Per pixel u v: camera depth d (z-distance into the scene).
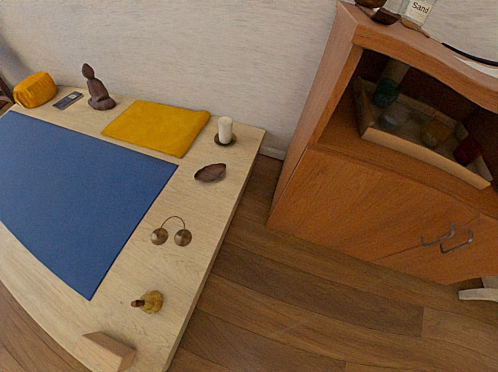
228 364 0.558
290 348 0.587
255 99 0.852
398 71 0.437
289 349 0.585
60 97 1.160
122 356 0.361
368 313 0.643
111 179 0.745
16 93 0.960
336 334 0.608
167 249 0.596
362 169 0.348
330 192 0.445
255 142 0.898
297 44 0.597
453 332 0.535
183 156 0.833
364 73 0.561
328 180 0.414
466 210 0.292
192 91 0.945
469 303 0.594
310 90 0.678
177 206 0.688
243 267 0.753
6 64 1.292
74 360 0.512
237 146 0.878
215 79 0.839
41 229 0.603
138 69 0.939
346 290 0.699
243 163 0.818
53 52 1.008
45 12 0.735
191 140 0.864
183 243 0.605
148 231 0.629
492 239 0.301
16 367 0.451
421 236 0.432
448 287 0.660
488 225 0.280
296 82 0.713
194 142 0.887
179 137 0.871
